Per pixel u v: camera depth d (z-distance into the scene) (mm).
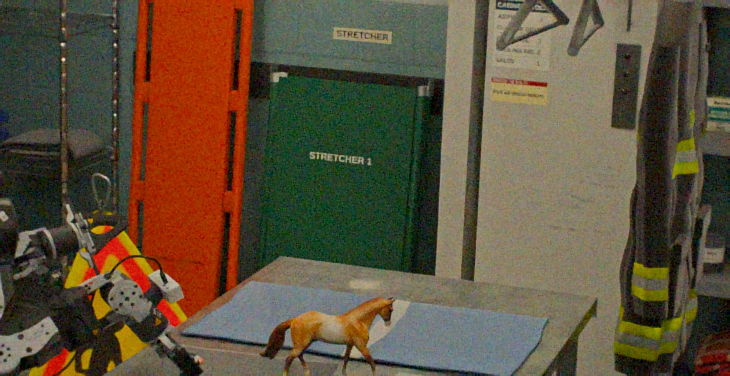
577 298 3371
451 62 4917
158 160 5535
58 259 5951
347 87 5328
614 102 4779
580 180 4866
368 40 5390
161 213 5554
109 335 4330
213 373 2860
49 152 5519
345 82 5330
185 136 5493
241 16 5520
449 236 5036
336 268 3520
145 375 2837
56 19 5748
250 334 3059
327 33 5434
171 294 2628
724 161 5100
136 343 4366
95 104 5769
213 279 5521
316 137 5373
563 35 4790
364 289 3378
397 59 5375
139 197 5579
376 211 5326
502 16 4837
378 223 5327
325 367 2909
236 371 2874
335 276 3461
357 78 5409
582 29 3448
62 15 5289
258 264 5468
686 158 3478
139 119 5549
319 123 5367
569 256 4926
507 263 4994
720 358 4872
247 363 2915
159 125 5519
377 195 5321
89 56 5737
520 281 4993
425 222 5463
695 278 3706
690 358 5268
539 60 4829
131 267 4383
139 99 5538
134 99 5548
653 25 4700
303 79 5373
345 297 3303
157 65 5496
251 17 5387
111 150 5728
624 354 3517
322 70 5443
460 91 4927
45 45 5784
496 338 3091
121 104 5736
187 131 5489
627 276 3483
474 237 3778
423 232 5473
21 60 5828
